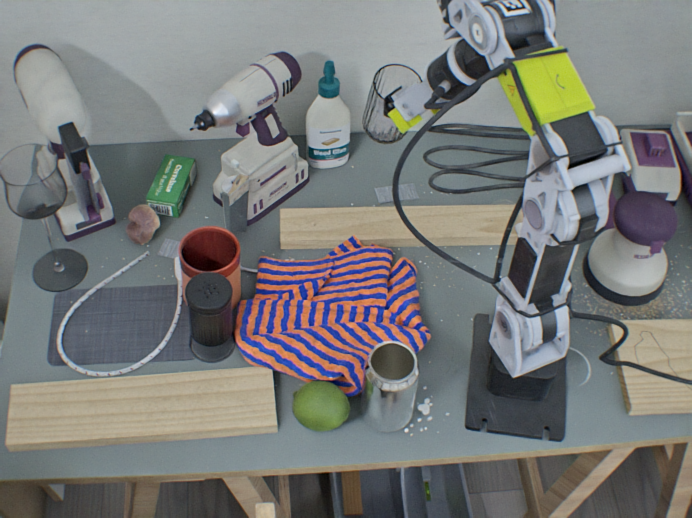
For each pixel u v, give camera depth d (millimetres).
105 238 1363
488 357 1234
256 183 1335
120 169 1453
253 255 1349
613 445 1169
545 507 1593
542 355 1159
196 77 1407
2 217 1607
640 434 1173
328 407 1128
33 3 1274
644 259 1268
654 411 1186
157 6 1300
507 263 1350
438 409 1193
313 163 1453
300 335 1204
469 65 1030
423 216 1379
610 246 1296
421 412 1190
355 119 1502
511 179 1452
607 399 1207
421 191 1437
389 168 1467
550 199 928
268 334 1209
